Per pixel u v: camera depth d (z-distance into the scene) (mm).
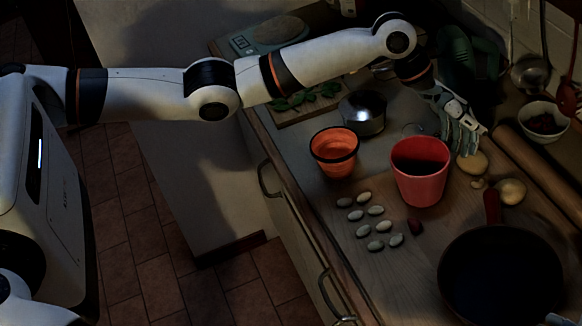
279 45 1528
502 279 902
